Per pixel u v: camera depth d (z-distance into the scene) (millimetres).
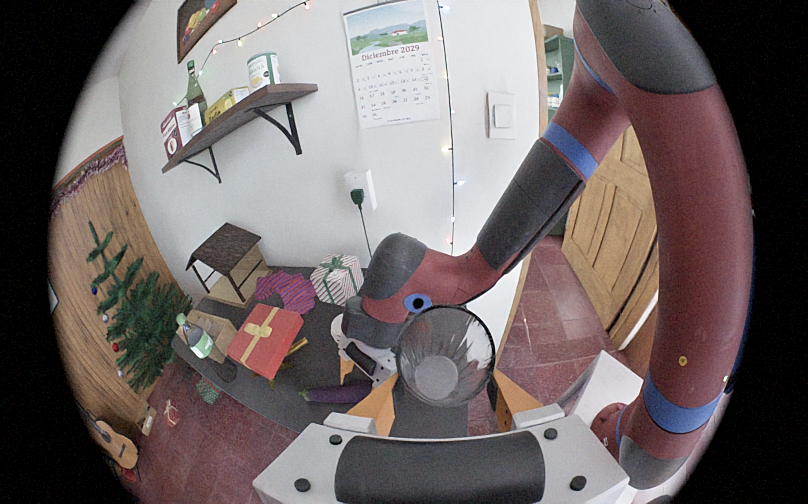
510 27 325
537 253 1866
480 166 559
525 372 1054
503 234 288
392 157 590
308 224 767
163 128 397
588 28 61
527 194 247
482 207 624
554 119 204
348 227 745
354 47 419
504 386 120
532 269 1714
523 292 1539
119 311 614
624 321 875
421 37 388
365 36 399
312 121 556
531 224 256
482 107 470
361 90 489
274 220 784
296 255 866
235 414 953
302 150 611
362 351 363
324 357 532
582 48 85
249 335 442
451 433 350
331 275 641
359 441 60
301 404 424
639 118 60
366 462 51
